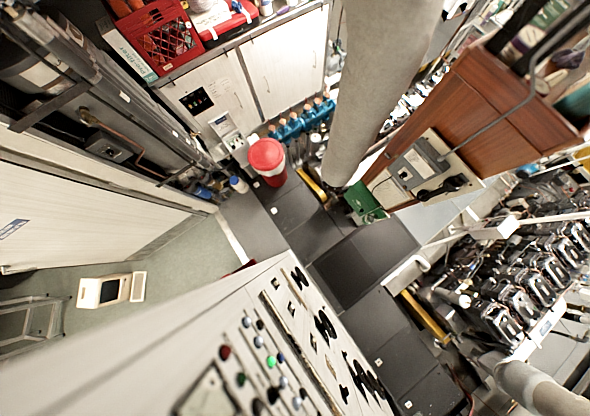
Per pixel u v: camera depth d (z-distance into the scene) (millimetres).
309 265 1832
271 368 341
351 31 402
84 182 810
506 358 1215
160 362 180
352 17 375
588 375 1407
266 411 261
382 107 542
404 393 1540
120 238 1324
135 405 139
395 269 1802
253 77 1292
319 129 2719
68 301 1749
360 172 1582
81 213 932
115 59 1405
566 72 391
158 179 1182
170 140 923
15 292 1766
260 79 1340
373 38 376
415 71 449
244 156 1668
